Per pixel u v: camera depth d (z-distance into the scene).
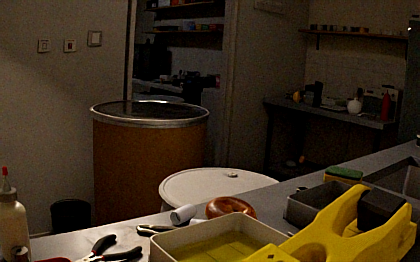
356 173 0.862
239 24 2.598
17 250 0.423
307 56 3.141
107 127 1.541
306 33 3.096
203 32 4.047
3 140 1.749
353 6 2.698
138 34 5.627
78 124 2.014
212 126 3.326
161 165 1.547
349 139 2.866
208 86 3.492
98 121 1.584
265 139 3.028
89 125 2.058
